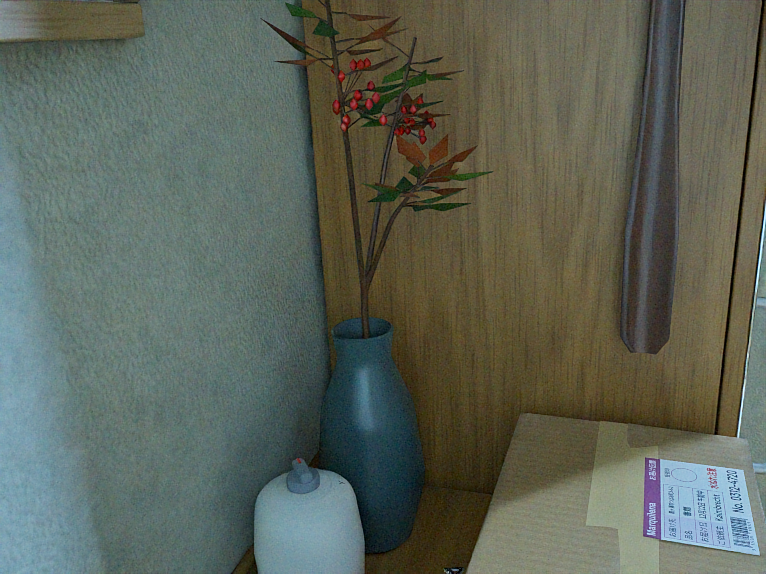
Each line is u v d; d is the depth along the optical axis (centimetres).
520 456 59.0
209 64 50.8
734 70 54.3
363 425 59.4
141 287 44.7
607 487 54.4
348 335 62.7
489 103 60.3
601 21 55.9
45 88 36.4
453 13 58.9
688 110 56.1
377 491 60.6
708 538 48.5
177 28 46.9
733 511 51.0
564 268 63.0
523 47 58.1
